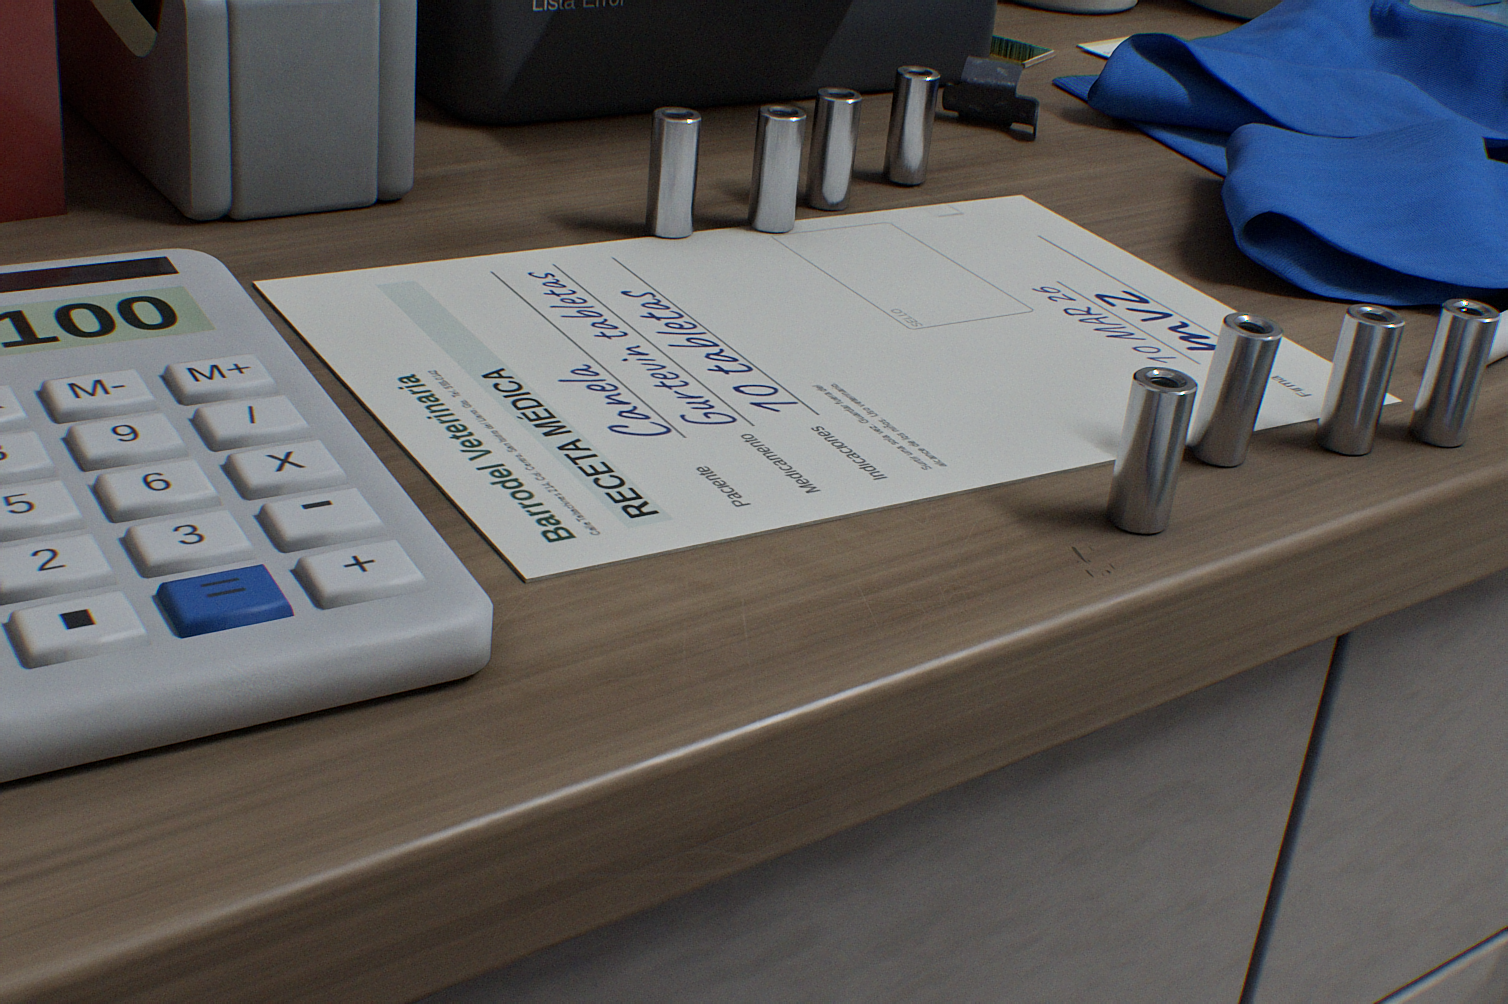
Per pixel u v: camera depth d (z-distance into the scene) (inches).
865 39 24.37
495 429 15.56
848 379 17.09
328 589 12.13
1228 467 16.39
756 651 13.14
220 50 18.06
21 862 10.55
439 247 18.90
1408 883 20.57
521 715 12.22
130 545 12.40
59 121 18.25
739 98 23.77
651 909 13.28
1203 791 17.15
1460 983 22.60
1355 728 18.39
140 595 11.99
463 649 12.28
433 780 11.55
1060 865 16.22
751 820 12.70
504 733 12.03
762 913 14.04
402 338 16.89
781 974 14.49
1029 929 16.35
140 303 15.22
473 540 14.05
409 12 18.92
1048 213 21.50
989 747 13.98
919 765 13.56
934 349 17.87
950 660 13.35
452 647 12.23
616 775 11.81
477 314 17.51
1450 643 18.85
